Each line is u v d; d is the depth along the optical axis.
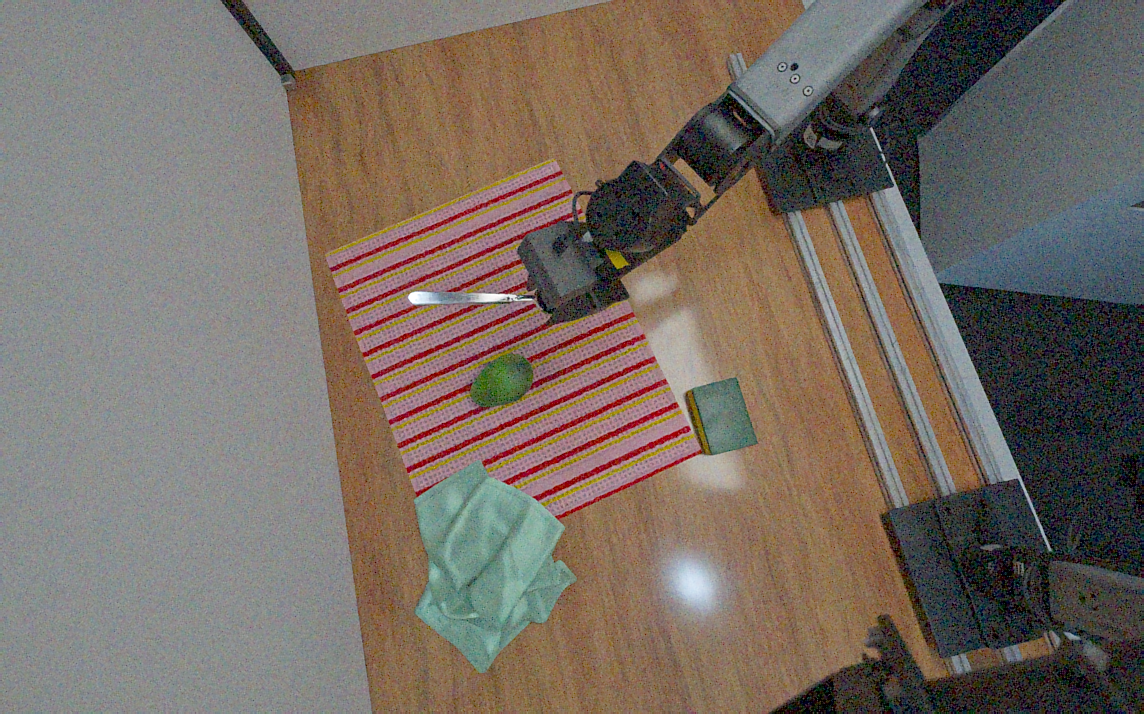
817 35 0.385
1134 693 0.171
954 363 0.701
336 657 0.595
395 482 0.706
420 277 0.766
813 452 0.700
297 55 0.827
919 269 0.756
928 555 0.644
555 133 0.817
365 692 0.641
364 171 0.811
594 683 0.646
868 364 0.724
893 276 0.752
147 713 0.350
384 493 0.703
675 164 0.800
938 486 0.671
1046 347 1.563
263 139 0.724
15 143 0.354
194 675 0.395
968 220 1.421
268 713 0.465
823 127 0.705
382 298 0.761
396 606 0.671
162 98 0.523
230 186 0.610
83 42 0.436
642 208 0.388
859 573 0.666
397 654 0.659
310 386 0.688
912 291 0.726
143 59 0.508
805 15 0.388
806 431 0.707
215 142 0.601
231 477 0.491
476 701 0.645
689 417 0.715
